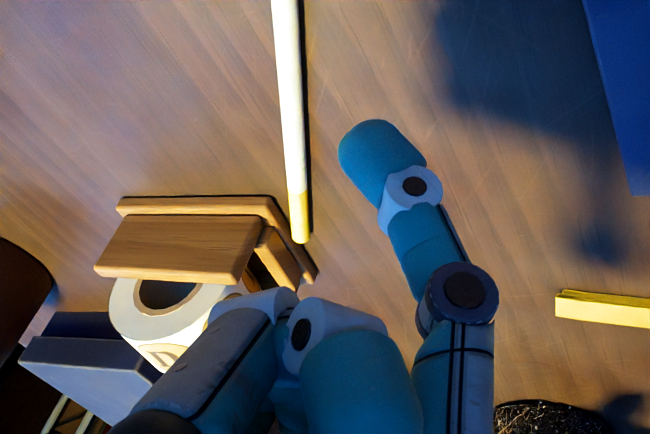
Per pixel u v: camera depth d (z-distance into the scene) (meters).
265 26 0.217
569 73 0.195
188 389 0.096
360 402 0.093
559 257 0.264
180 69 0.245
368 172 0.156
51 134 0.306
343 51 0.215
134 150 0.296
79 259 0.407
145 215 0.320
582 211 0.239
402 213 0.148
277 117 0.250
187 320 0.277
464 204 0.256
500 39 0.193
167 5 0.222
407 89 0.219
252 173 0.282
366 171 0.156
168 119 0.271
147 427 0.087
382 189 0.154
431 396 0.123
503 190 0.243
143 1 0.224
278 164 0.272
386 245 0.294
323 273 0.330
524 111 0.211
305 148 0.253
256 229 0.288
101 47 0.249
